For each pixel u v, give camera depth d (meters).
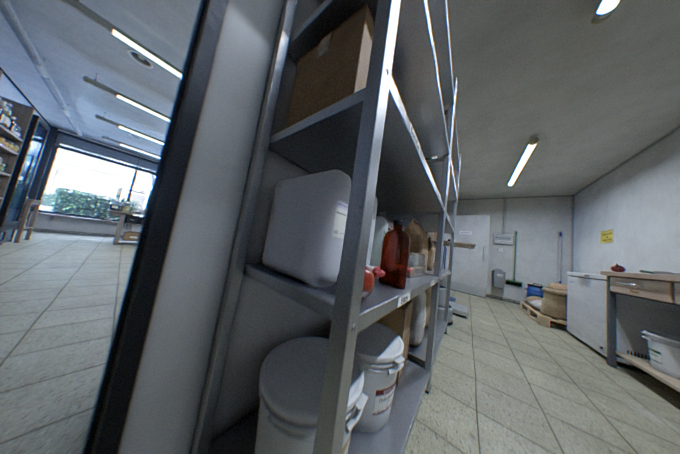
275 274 0.455
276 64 0.561
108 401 0.350
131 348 0.370
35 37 1.896
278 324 0.676
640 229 2.163
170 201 0.405
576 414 0.955
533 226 3.925
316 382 0.447
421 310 1.196
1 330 0.943
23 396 0.647
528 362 1.431
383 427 0.614
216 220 0.490
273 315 0.655
